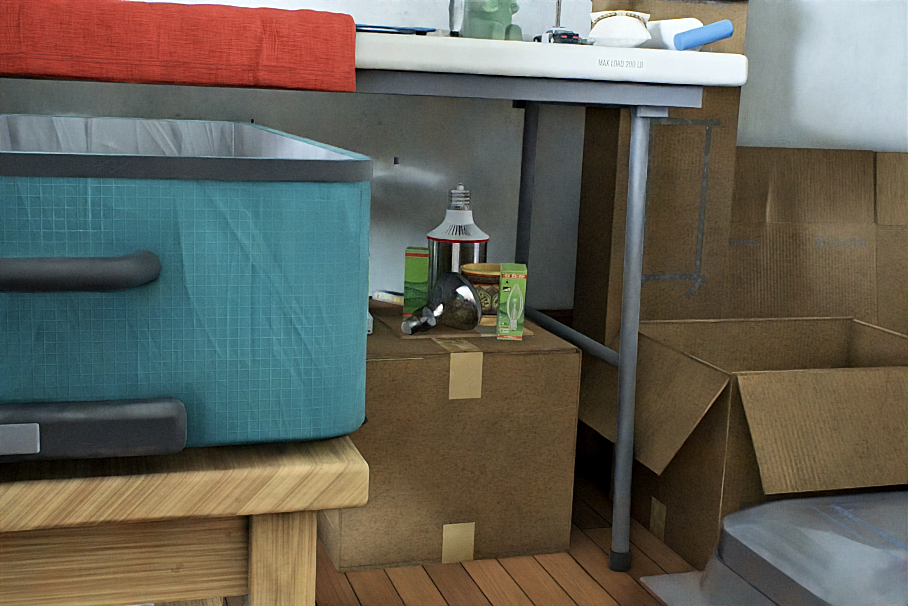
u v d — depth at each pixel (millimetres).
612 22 1506
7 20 1218
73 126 1161
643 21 1517
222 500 639
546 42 1480
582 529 1813
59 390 611
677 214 2015
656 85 1509
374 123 2041
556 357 1653
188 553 682
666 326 1926
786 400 1577
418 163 2079
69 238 598
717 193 2031
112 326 613
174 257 616
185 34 1276
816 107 2303
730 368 1979
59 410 593
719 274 2063
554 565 1669
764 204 2239
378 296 1953
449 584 1589
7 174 582
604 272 2018
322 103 2007
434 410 1608
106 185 598
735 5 1972
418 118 2063
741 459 1600
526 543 1696
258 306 635
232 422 643
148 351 621
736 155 2221
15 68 1223
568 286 2215
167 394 629
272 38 1301
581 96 1481
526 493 1680
